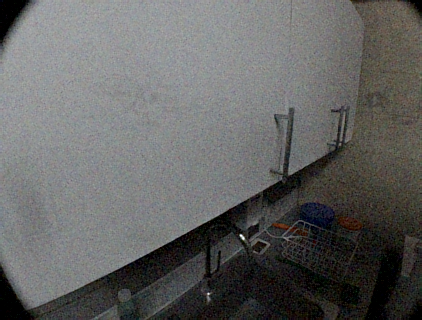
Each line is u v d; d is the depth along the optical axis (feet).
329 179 4.576
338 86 2.629
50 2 0.519
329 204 4.673
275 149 1.682
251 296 3.172
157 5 0.767
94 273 0.791
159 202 0.965
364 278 2.824
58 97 0.604
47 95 0.581
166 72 0.861
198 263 2.783
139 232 0.916
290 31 1.519
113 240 0.831
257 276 3.084
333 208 4.626
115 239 0.837
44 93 0.574
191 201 1.113
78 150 0.679
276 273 2.993
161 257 2.335
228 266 3.136
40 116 0.579
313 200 4.916
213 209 1.260
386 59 3.428
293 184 4.748
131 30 0.721
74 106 0.644
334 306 2.419
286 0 1.401
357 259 3.212
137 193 0.874
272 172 1.669
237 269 3.079
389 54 3.376
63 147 0.643
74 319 1.686
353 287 2.572
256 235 3.845
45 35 0.538
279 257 3.220
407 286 1.659
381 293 3.677
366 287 2.666
